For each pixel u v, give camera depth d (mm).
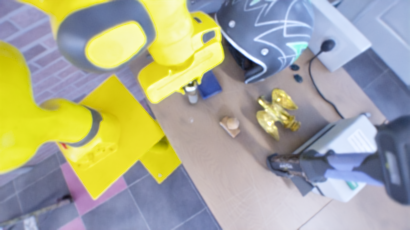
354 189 326
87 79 932
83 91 993
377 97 1545
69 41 147
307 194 444
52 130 295
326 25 474
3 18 480
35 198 1282
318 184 390
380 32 1556
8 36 527
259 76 441
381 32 1548
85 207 1272
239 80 538
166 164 1363
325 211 431
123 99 592
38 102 847
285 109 512
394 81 1597
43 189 1303
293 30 320
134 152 541
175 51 246
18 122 221
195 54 315
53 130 299
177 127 497
